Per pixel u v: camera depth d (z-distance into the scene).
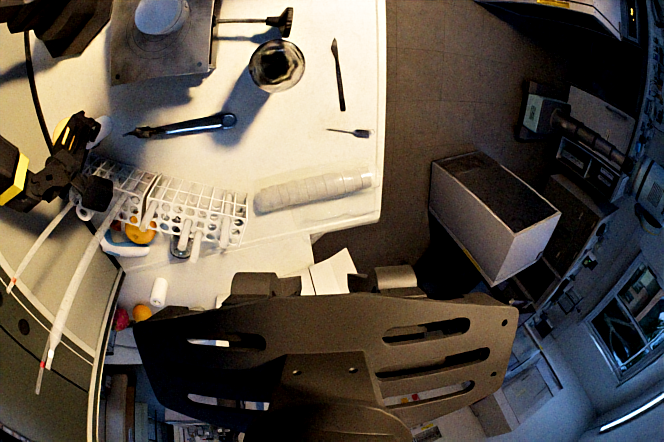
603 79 1.311
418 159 1.693
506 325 0.079
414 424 0.081
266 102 0.431
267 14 0.325
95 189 0.252
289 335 0.076
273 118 0.455
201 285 0.679
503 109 1.572
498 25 1.115
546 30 1.130
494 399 1.922
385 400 2.612
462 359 0.095
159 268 0.597
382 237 2.095
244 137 0.463
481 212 1.332
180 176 0.469
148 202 0.383
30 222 0.237
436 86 1.366
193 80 0.362
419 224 2.120
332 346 0.076
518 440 1.835
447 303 0.077
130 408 2.300
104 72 0.277
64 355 0.253
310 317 0.075
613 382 1.469
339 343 0.076
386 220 1.984
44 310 0.237
